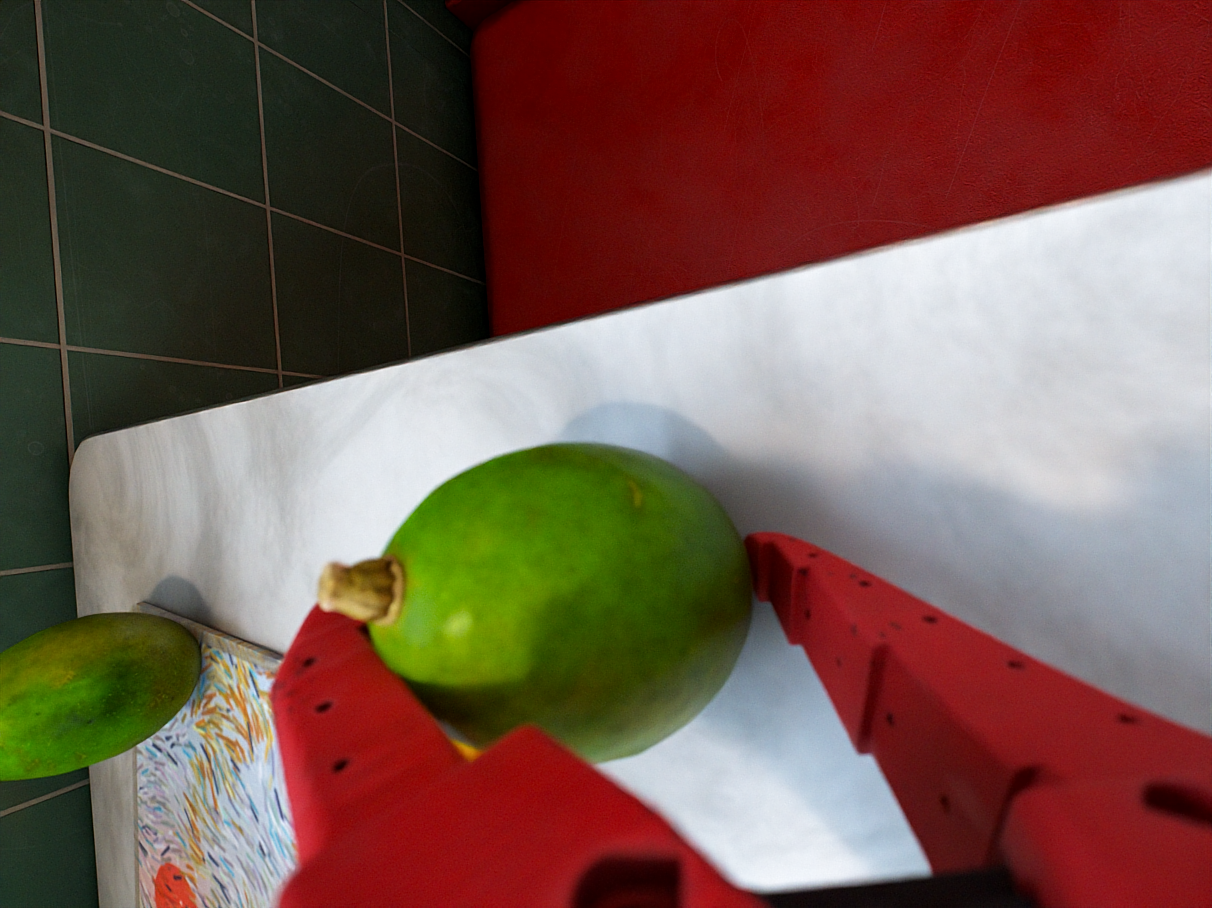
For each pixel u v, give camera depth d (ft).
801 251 1.266
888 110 1.169
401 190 1.566
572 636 0.217
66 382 0.955
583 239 1.552
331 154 1.392
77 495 0.915
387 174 1.529
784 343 0.345
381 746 0.183
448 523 0.223
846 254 0.330
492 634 0.208
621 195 1.488
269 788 0.639
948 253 0.301
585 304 1.557
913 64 1.143
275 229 1.266
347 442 0.562
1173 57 0.953
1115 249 0.267
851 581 0.262
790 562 0.286
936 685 0.193
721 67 1.340
